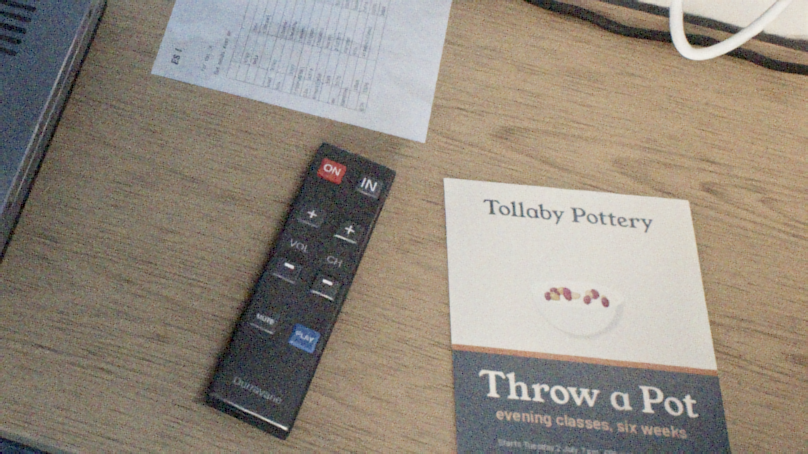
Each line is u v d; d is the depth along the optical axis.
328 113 0.661
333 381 0.578
